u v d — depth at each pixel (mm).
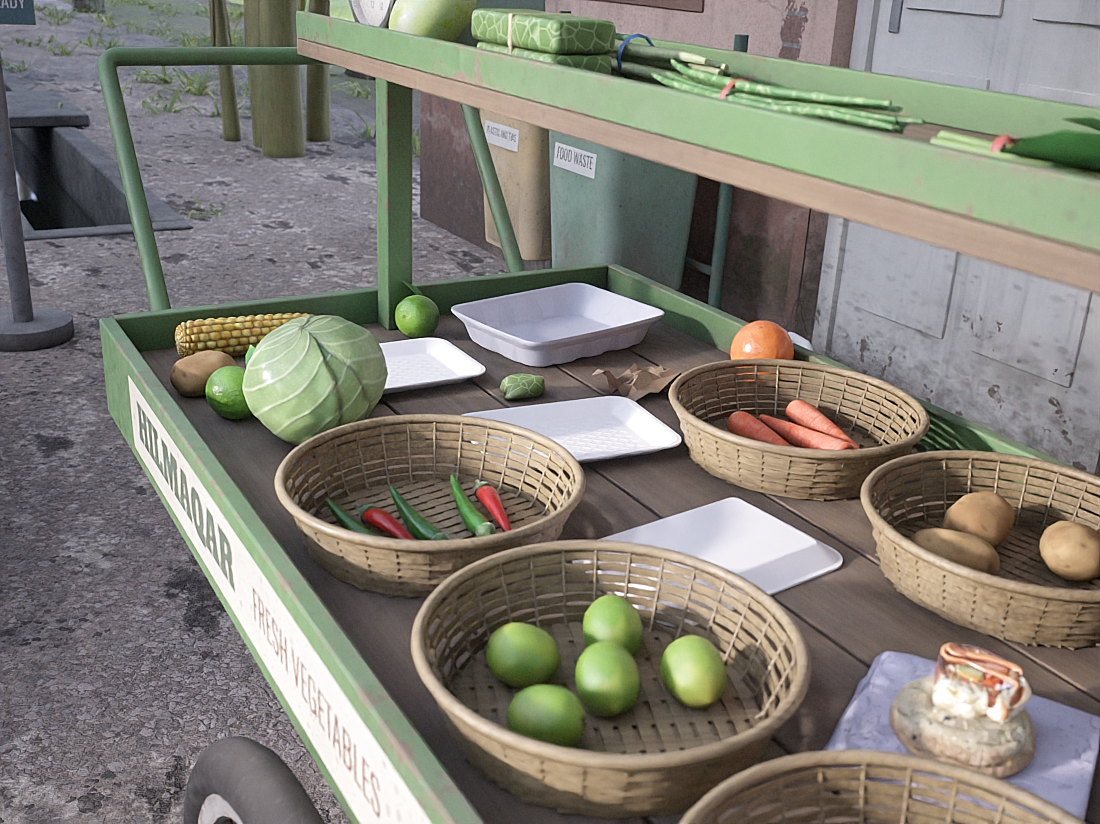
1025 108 812
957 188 565
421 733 763
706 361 1482
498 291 1649
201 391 1279
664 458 1194
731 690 818
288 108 6024
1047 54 2362
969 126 855
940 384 2734
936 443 1231
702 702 779
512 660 787
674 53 1024
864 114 718
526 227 3291
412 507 1056
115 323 1375
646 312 1552
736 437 1095
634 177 2896
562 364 1447
